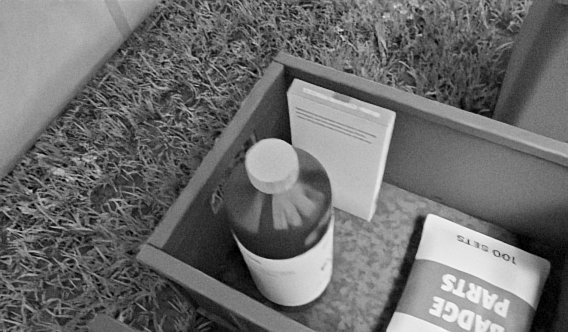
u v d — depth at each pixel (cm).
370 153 41.0
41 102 51.1
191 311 48.4
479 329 41.3
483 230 50.7
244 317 32.7
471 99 60.5
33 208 58.9
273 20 72.4
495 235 50.2
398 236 51.1
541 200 43.6
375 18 69.3
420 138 45.0
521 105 47.8
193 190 38.5
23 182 60.0
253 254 34.2
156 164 60.3
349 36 70.9
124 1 57.7
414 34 68.5
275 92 46.8
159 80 69.3
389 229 51.7
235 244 52.3
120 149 62.6
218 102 65.5
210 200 57.3
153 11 77.5
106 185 59.8
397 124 45.0
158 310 50.3
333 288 48.6
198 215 40.8
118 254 52.5
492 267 44.7
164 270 34.9
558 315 44.0
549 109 46.4
